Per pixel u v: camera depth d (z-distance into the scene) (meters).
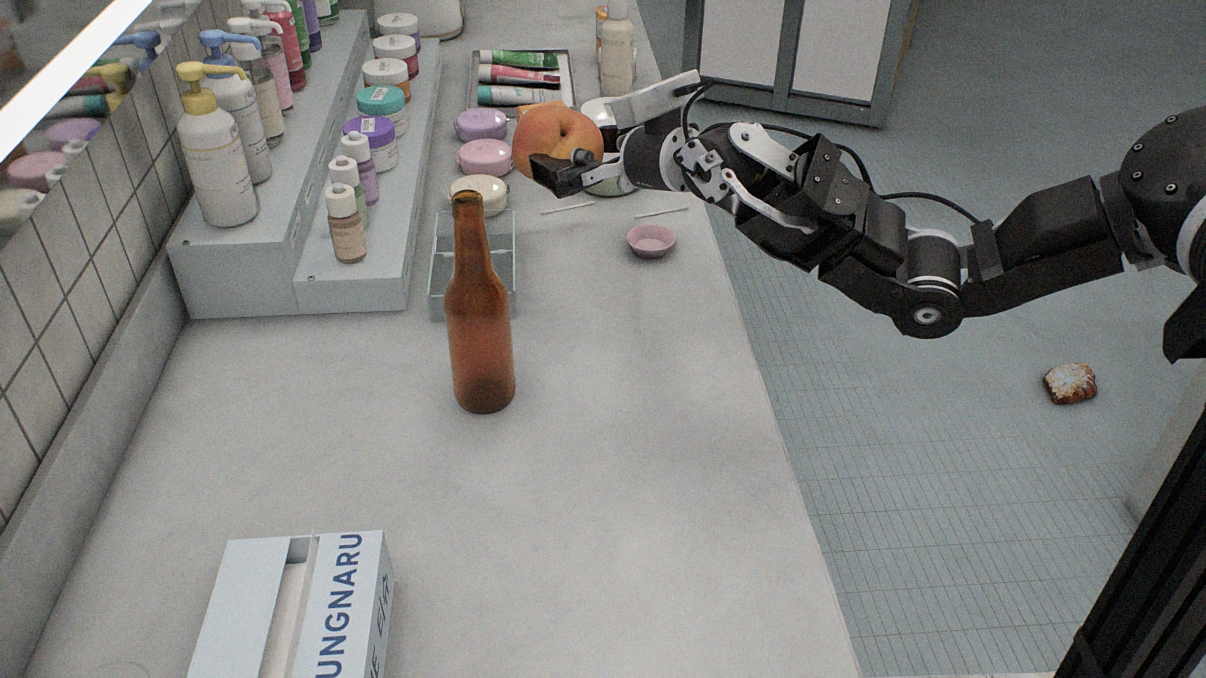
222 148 0.907
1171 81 3.848
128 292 0.884
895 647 1.702
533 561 0.740
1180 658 0.759
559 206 1.190
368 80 1.289
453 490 0.800
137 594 0.712
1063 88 3.778
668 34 4.229
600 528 0.768
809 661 0.671
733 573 0.733
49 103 0.682
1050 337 2.451
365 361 0.938
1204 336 0.615
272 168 1.051
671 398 0.898
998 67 3.951
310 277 0.973
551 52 1.589
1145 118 3.554
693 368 0.934
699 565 0.739
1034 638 1.720
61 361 0.754
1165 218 0.661
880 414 2.205
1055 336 2.454
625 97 0.750
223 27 1.197
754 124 0.752
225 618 0.623
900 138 3.394
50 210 0.748
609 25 1.364
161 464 0.821
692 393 0.904
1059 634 1.728
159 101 0.979
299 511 0.779
